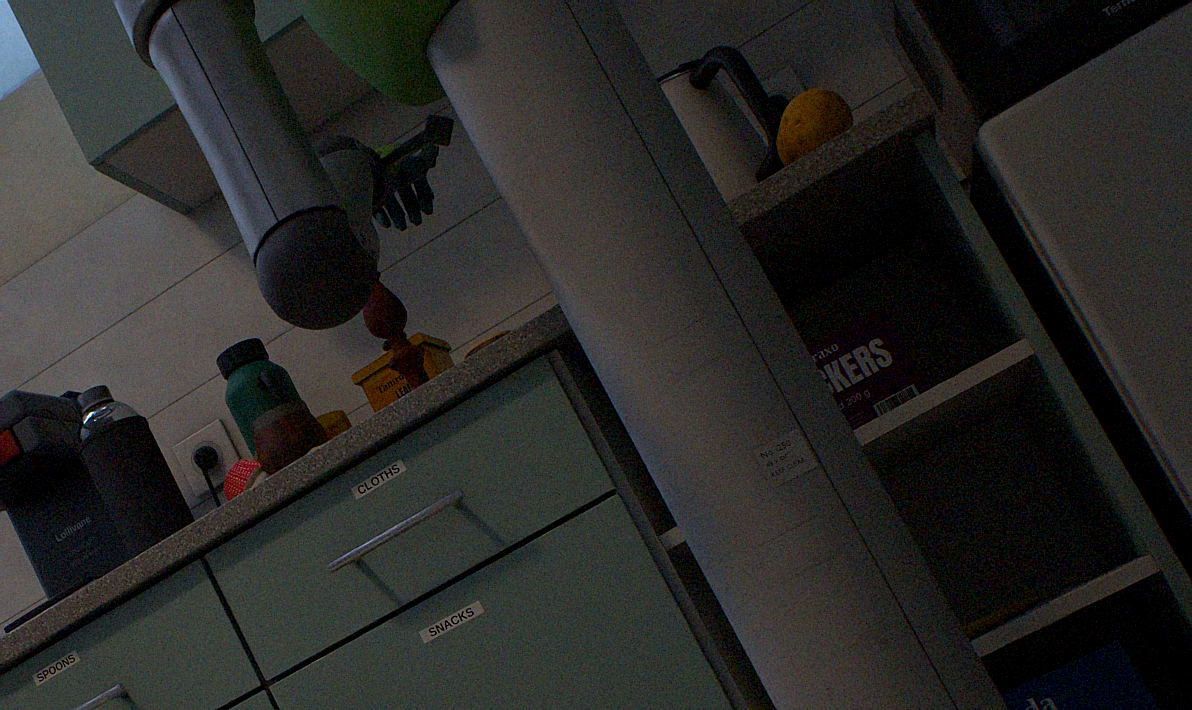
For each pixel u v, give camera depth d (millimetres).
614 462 1810
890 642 1245
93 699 1952
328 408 2423
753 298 1297
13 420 2166
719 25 2231
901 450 1966
